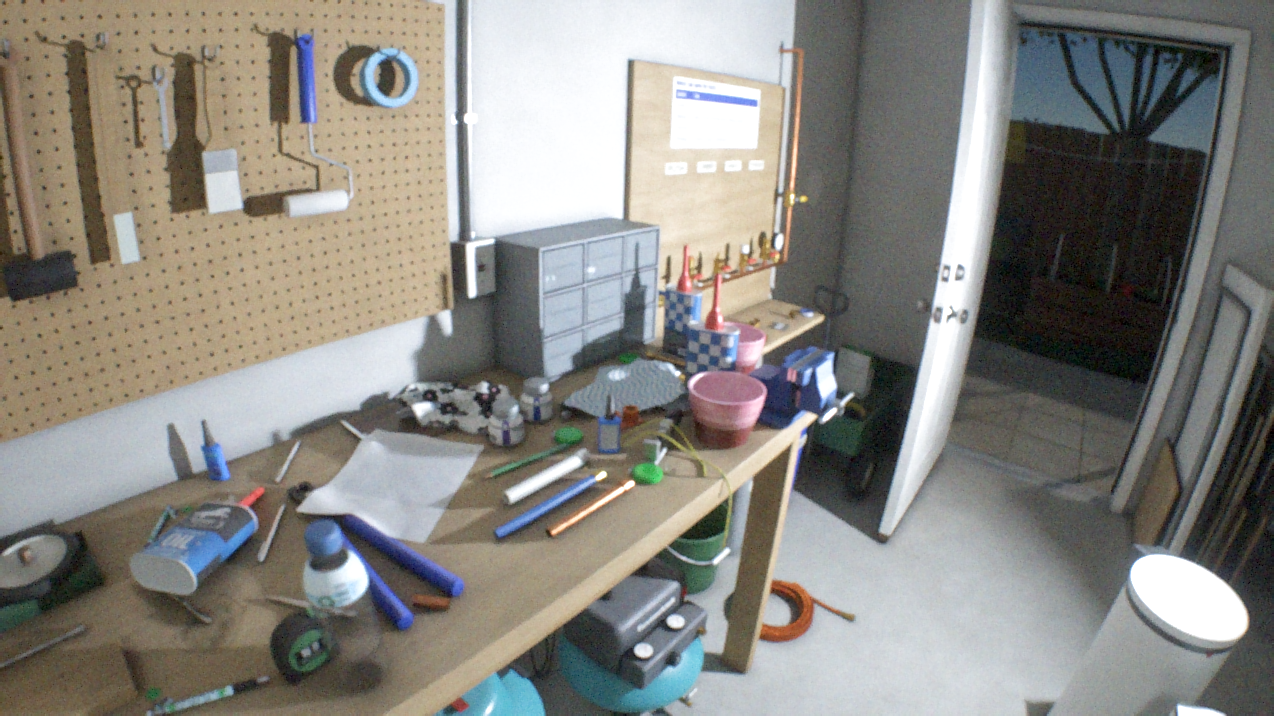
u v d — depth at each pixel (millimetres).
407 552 752
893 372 2883
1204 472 1556
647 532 855
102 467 780
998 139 2047
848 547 2167
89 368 721
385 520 845
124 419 797
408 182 1080
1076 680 1229
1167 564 1128
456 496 917
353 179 993
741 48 1831
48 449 707
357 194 1007
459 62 1110
